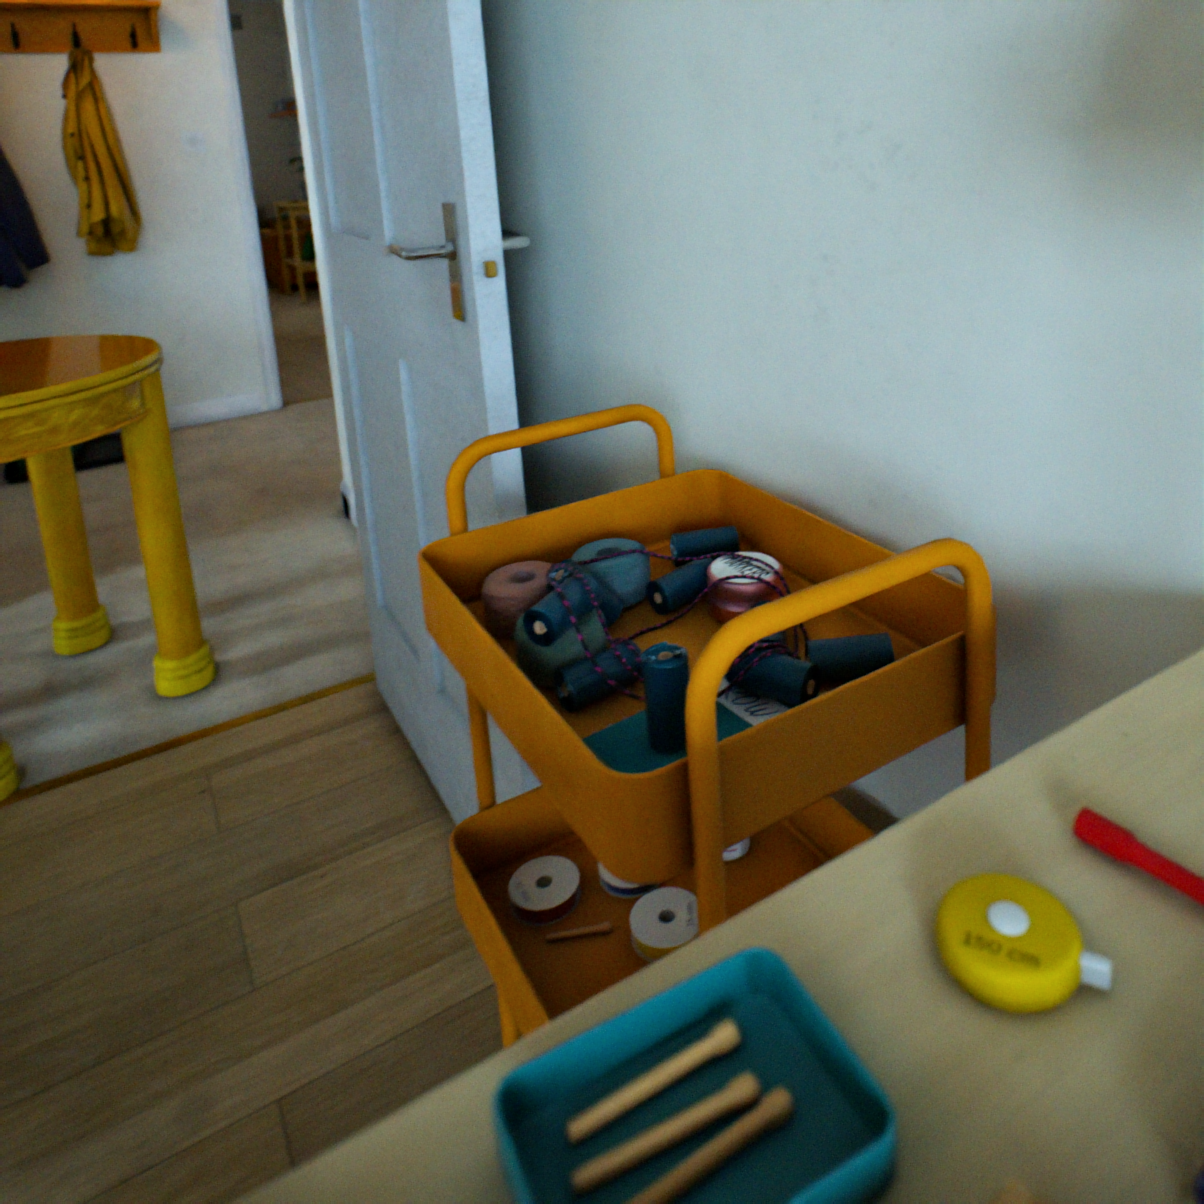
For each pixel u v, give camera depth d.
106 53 3.838
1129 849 0.381
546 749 0.635
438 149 1.211
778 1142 0.284
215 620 2.427
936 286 0.795
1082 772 0.440
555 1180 0.276
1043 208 0.695
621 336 1.291
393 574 1.846
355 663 2.193
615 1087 0.302
